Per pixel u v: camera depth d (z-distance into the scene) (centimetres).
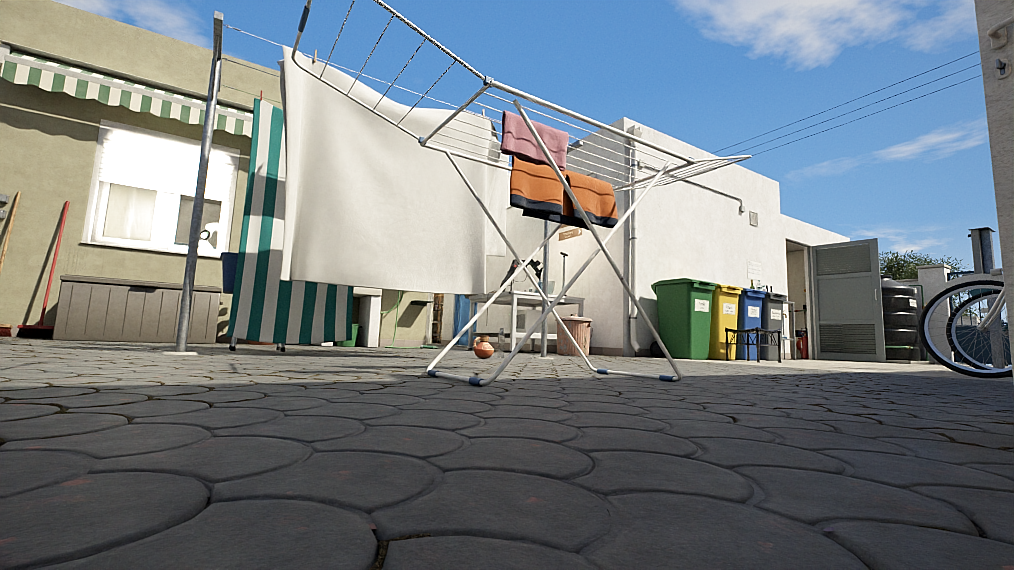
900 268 1510.9
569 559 29.4
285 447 55.2
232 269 308.2
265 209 302.2
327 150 259.6
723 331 545.8
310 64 259.6
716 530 35.0
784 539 33.8
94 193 436.9
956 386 213.5
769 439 71.3
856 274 765.7
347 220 261.4
